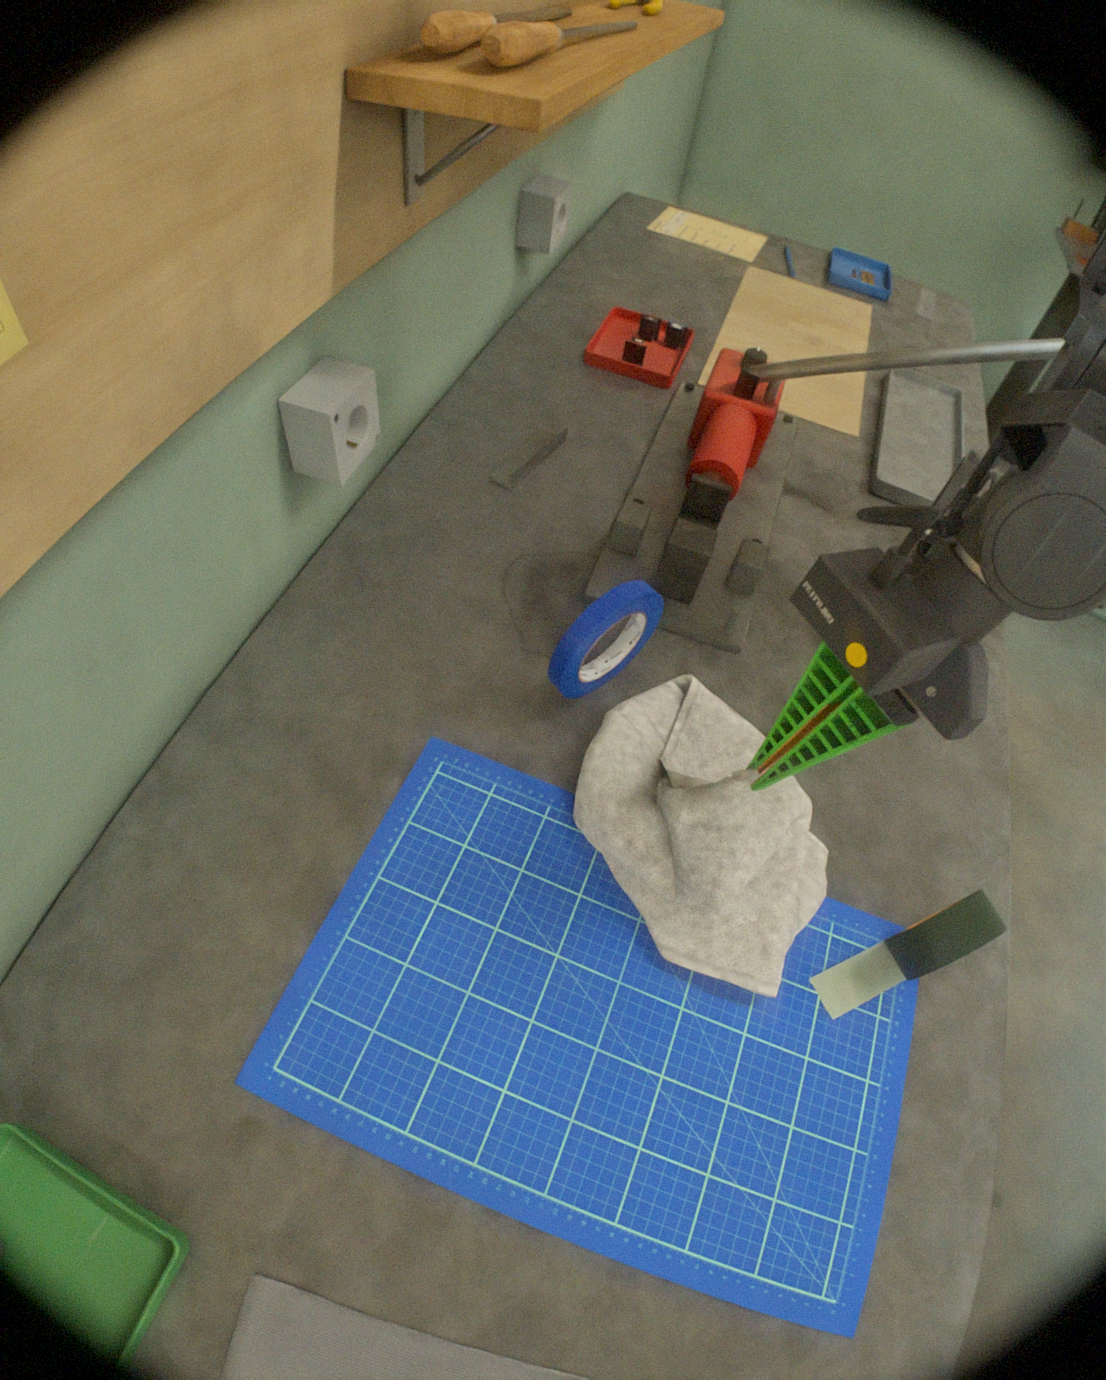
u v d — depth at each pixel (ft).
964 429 3.206
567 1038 1.568
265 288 1.479
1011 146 4.915
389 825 1.798
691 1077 1.548
